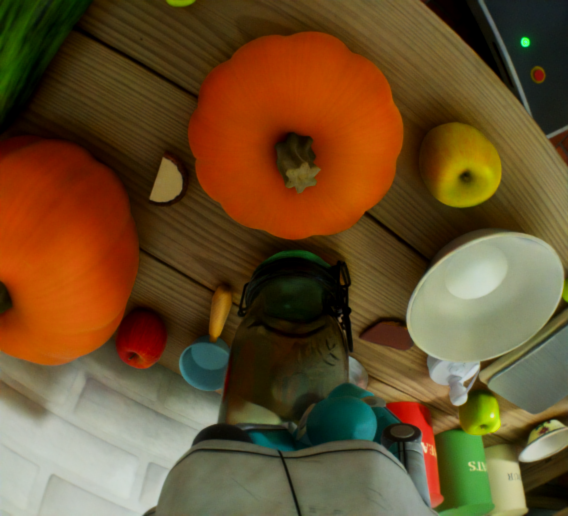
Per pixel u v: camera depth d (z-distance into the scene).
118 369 0.504
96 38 0.283
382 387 0.538
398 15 0.258
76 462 0.380
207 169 0.259
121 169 0.359
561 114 0.868
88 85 0.306
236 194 0.261
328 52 0.215
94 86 0.307
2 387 0.372
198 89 0.309
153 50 0.287
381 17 0.261
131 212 0.389
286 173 0.215
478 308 0.415
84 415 0.428
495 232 0.310
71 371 0.454
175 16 0.269
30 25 0.195
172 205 0.382
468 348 0.407
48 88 0.306
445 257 0.321
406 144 0.326
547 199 0.340
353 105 0.222
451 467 0.556
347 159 0.239
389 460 0.091
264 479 0.084
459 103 0.297
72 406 0.427
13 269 0.250
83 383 0.458
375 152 0.238
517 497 0.558
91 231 0.278
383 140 0.236
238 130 0.233
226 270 0.427
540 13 0.707
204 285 0.448
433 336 0.404
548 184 0.330
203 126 0.243
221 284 0.440
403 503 0.081
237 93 0.224
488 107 0.295
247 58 0.220
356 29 0.270
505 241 0.358
